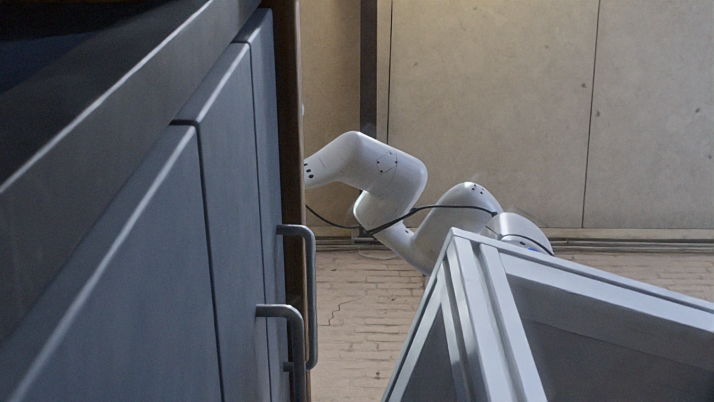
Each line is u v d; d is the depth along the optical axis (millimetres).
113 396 257
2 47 518
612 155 4181
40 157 223
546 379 674
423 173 1246
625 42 4142
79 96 274
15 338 210
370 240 4028
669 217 4201
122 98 295
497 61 4150
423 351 616
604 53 4147
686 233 4147
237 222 501
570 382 675
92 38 362
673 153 4177
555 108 4167
